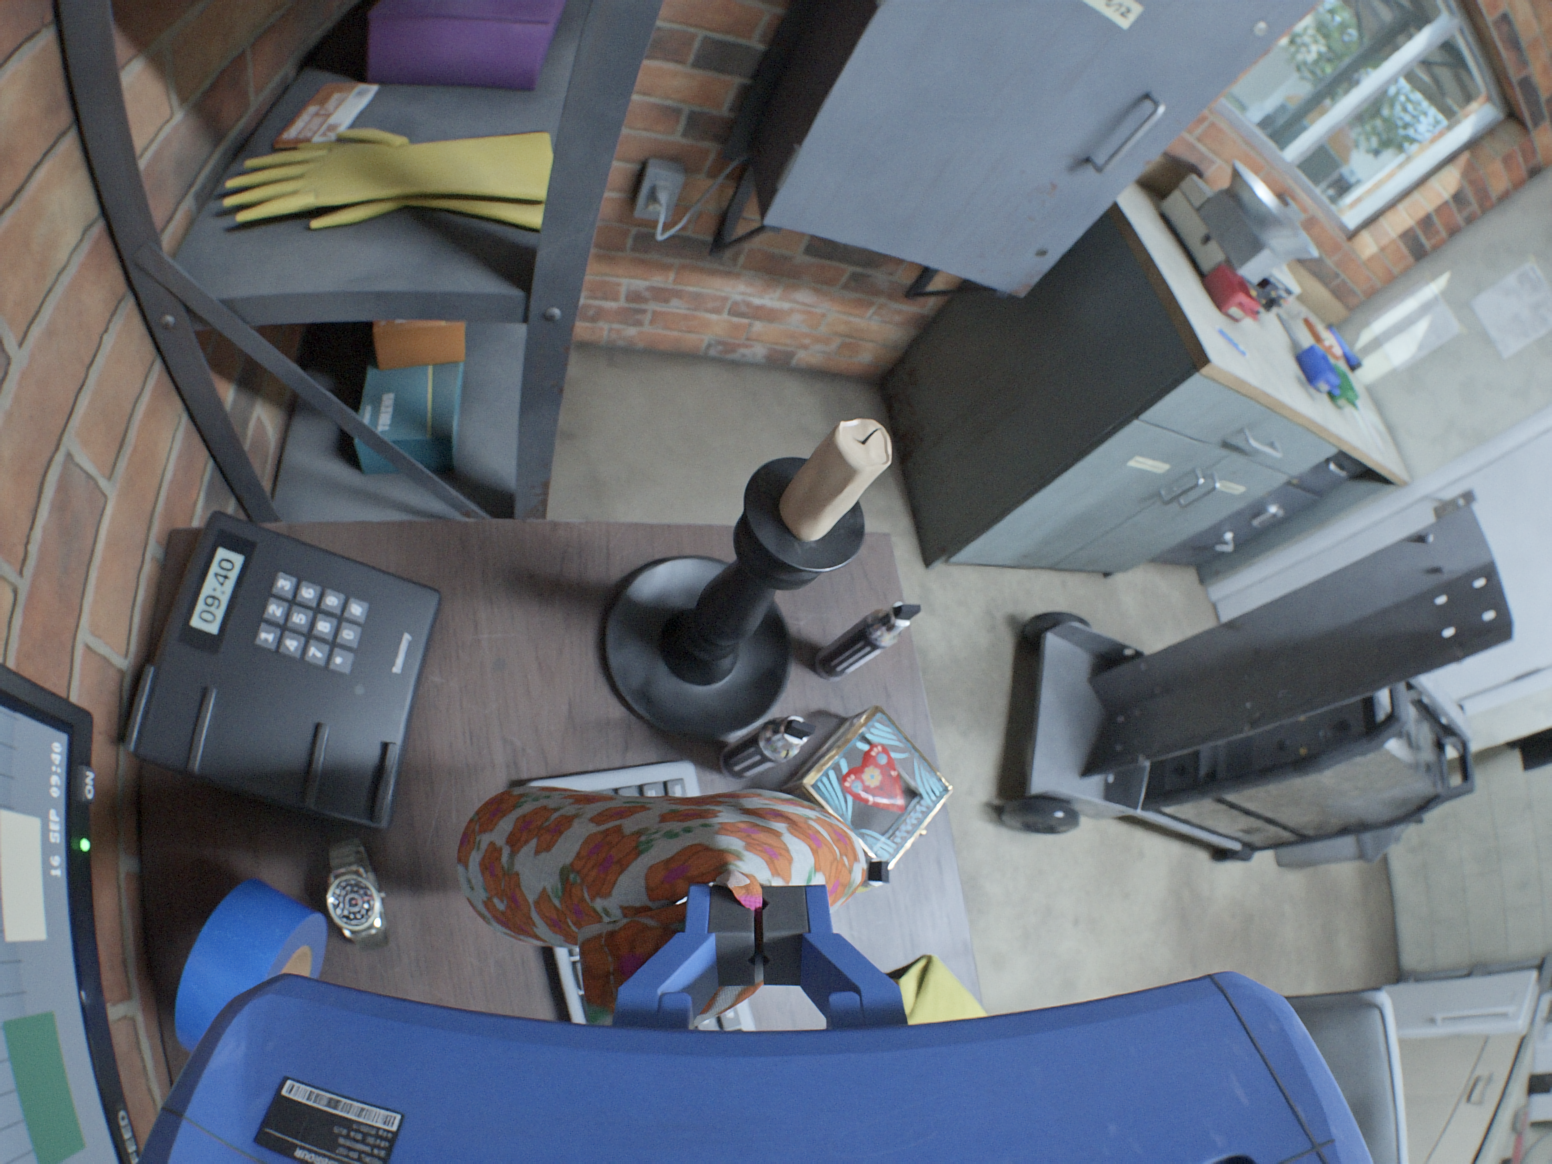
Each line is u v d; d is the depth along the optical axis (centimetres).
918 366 166.9
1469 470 133.7
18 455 16.9
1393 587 94.3
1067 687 158.9
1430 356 138.7
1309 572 189.6
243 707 33.5
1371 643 98.0
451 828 42.4
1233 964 173.4
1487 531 131.0
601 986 13.7
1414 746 113.8
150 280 25.2
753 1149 7.5
